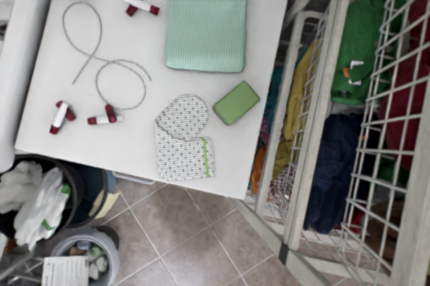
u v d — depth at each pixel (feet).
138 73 2.114
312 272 1.079
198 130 2.068
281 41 2.758
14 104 2.044
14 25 1.997
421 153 0.756
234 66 2.005
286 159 2.307
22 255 4.543
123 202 4.860
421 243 0.710
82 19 2.133
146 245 4.826
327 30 1.537
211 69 2.041
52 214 2.795
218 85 2.109
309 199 1.736
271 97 2.830
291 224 1.365
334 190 1.756
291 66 2.109
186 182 2.075
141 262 4.812
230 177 2.077
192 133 2.066
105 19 2.133
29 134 2.092
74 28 2.130
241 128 2.094
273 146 2.081
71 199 3.585
